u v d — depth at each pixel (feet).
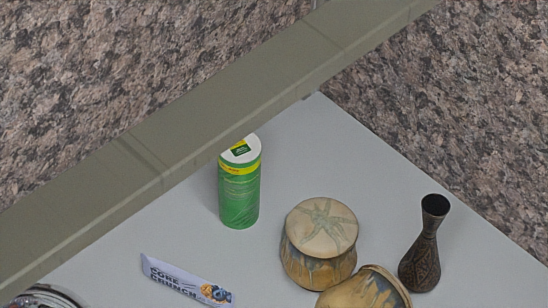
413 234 5.786
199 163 1.845
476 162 5.644
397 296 5.165
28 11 4.345
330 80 6.260
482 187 5.725
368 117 6.174
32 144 4.880
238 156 5.342
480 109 5.382
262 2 5.521
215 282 5.561
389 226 5.814
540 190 5.377
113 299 5.479
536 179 5.353
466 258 5.701
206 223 5.789
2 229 1.709
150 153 1.814
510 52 4.992
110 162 1.799
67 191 1.759
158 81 5.286
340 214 5.335
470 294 5.564
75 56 4.723
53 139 4.968
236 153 5.352
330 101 6.360
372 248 5.722
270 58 1.959
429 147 5.887
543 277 5.642
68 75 4.767
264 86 1.916
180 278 5.372
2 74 4.459
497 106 5.271
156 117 1.864
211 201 5.880
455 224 5.836
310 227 5.276
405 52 5.584
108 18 4.727
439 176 5.966
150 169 1.793
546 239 5.557
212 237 5.734
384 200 5.921
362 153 6.122
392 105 5.931
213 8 5.245
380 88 5.928
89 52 4.775
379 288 5.157
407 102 5.811
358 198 5.924
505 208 5.674
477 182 5.734
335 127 6.236
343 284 5.187
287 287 5.556
